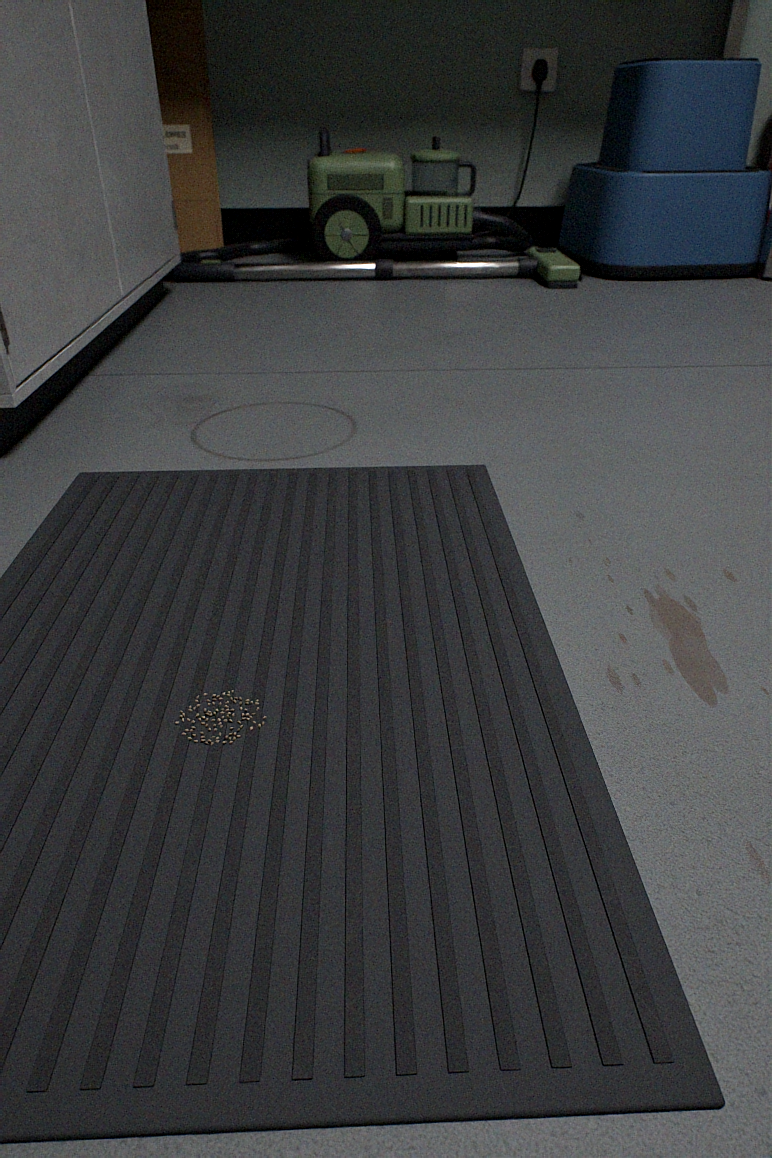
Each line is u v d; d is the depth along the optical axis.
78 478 0.760
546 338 1.235
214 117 1.883
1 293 0.742
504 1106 0.280
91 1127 0.275
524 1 1.785
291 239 1.982
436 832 0.385
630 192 1.564
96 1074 0.289
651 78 1.518
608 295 1.518
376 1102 0.281
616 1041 0.299
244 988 0.318
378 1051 0.296
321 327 1.301
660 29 1.825
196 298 1.505
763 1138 0.275
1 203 0.746
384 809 0.398
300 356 1.148
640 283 1.622
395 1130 0.277
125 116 1.162
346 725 0.454
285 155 1.933
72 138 0.940
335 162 1.660
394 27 1.801
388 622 0.545
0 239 0.742
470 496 0.722
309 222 2.007
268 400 0.974
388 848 0.377
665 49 1.847
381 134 1.917
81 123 0.972
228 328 1.297
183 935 0.337
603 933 0.339
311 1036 0.300
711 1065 0.292
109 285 1.067
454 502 0.711
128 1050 0.297
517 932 0.339
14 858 0.374
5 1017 0.307
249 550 0.634
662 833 0.390
